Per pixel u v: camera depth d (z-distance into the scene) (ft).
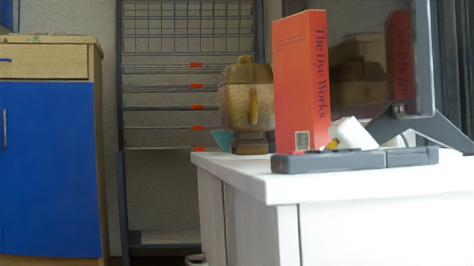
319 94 3.415
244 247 2.971
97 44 8.315
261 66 4.497
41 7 9.792
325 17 3.487
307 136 3.424
